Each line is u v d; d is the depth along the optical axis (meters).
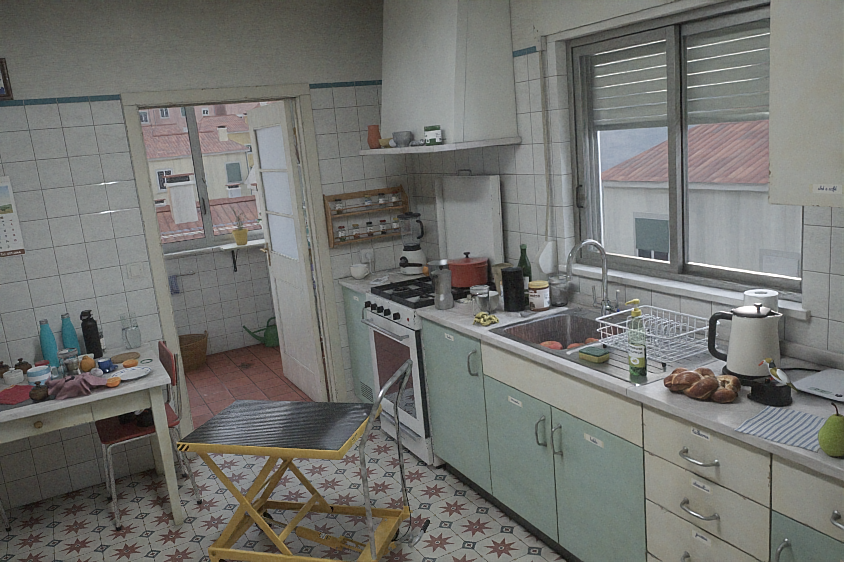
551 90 3.222
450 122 3.342
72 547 3.296
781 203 1.960
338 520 3.311
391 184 4.510
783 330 2.387
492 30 3.349
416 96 3.632
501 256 3.697
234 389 5.266
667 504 2.186
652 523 2.263
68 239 3.676
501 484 3.086
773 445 1.778
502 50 3.391
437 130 3.320
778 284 2.491
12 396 3.125
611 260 3.172
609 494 2.431
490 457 3.130
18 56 3.457
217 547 2.925
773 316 2.118
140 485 3.858
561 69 3.181
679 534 2.163
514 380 2.839
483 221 3.804
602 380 2.322
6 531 3.501
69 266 3.697
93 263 3.749
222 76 3.924
